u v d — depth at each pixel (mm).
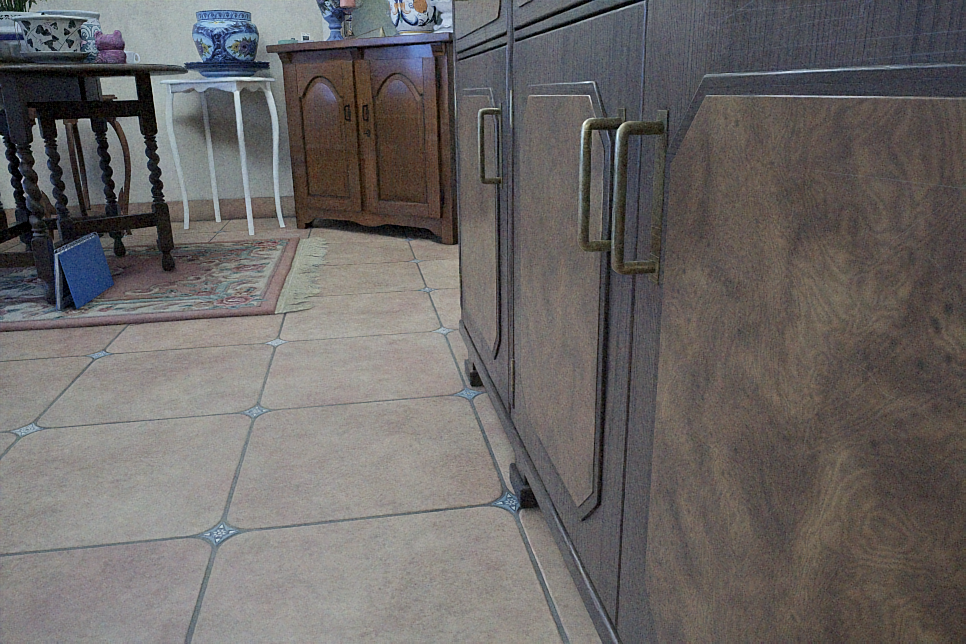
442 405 1516
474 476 1232
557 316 796
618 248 518
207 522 1106
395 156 3129
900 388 285
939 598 270
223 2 3564
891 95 279
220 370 1727
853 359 312
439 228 3137
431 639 862
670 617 534
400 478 1229
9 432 1415
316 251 3004
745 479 412
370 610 912
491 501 1157
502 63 1015
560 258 768
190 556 1023
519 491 1132
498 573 981
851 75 301
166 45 3574
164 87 3630
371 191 3248
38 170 3635
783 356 366
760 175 375
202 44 3246
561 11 740
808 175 334
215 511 1135
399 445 1345
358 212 3350
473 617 898
